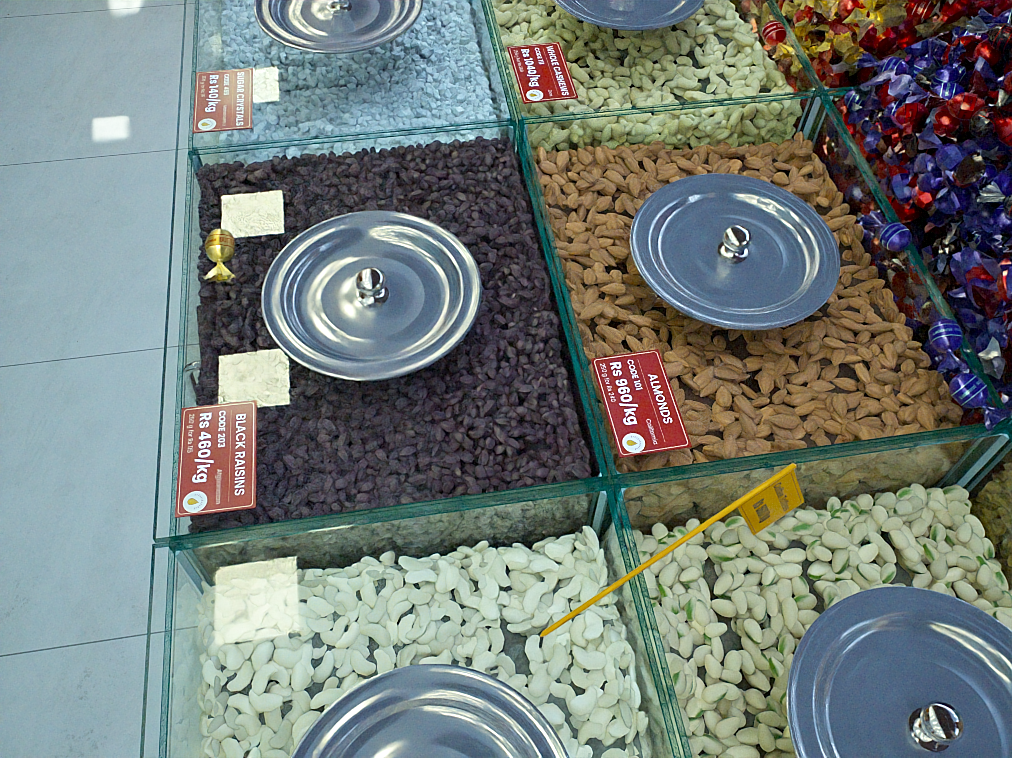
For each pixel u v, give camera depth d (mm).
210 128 889
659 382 728
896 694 599
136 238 2019
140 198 2090
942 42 872
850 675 607
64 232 2024
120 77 2335
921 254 832
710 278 803
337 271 799
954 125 805
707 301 789
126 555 1592
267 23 987
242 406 706
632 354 743
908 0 902
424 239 813
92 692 1458
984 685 605
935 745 578
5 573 1569
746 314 769
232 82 929
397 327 765
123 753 1407
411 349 752
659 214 836
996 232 741
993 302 728
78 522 1626
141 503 1650
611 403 715
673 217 846
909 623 625
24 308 1900
